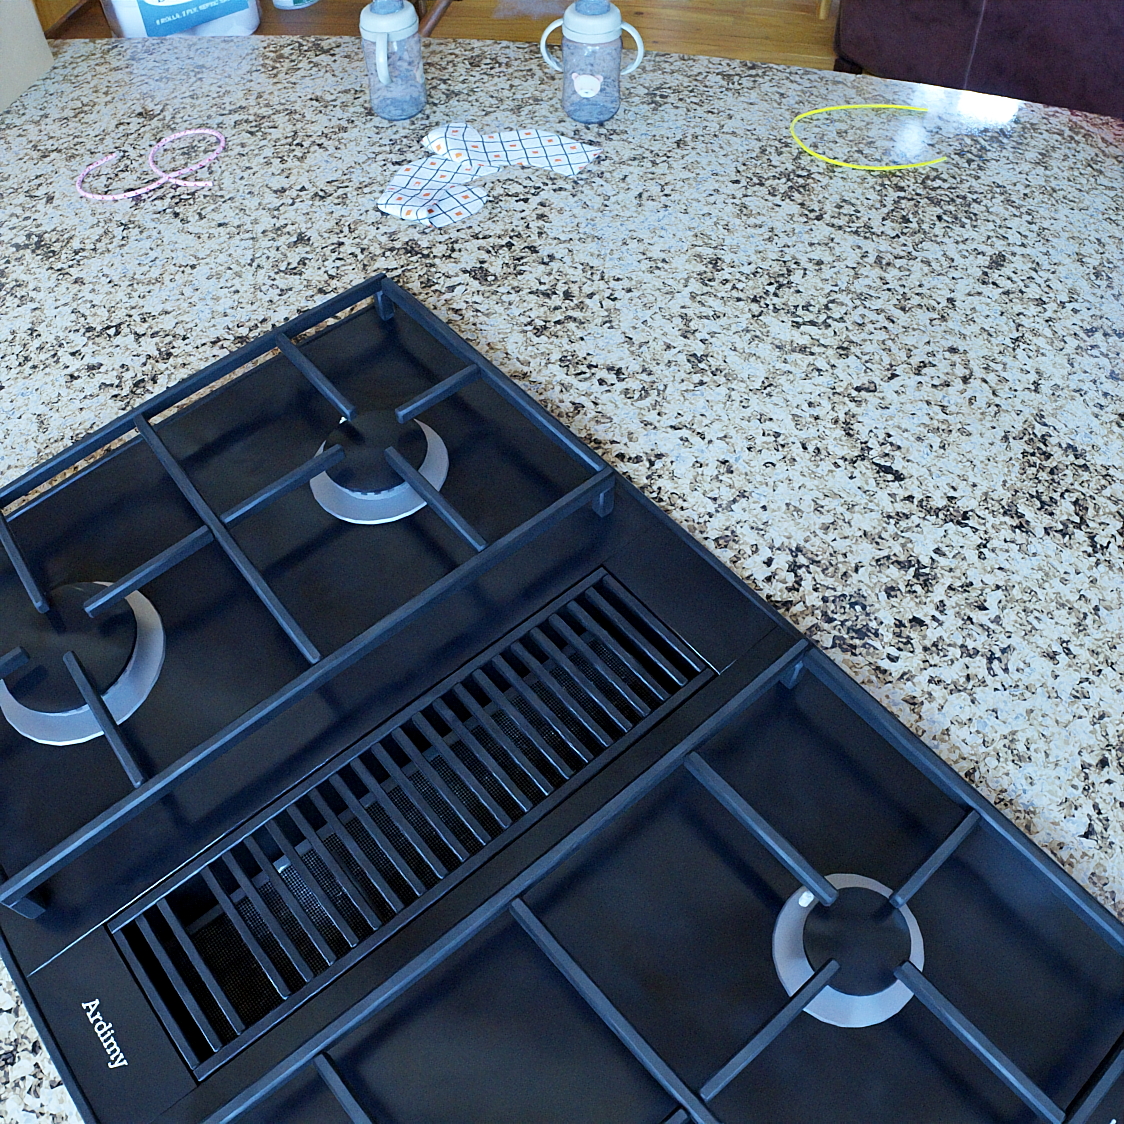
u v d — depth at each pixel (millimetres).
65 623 613
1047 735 610
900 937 506
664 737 601
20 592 656
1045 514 716
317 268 874
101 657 599
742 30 3081
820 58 2975
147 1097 470
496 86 1074
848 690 572
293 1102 473
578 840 518
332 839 631
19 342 823
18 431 758
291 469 722
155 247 900
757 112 1045
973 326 839
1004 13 2277
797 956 520
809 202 942
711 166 976
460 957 522
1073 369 811
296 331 759
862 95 1078
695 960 522
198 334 823
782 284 864
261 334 822
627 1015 505
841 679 575
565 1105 477
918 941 525
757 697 578
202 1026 494
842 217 928
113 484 714
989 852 557
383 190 948
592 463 670
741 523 706
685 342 816
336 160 983
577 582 669
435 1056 490
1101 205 965
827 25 3130
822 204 940
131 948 517
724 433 757
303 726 601
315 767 585
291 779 580
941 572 684
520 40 3013
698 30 3071
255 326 828
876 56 2733
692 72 1098
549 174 963
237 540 684
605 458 741
